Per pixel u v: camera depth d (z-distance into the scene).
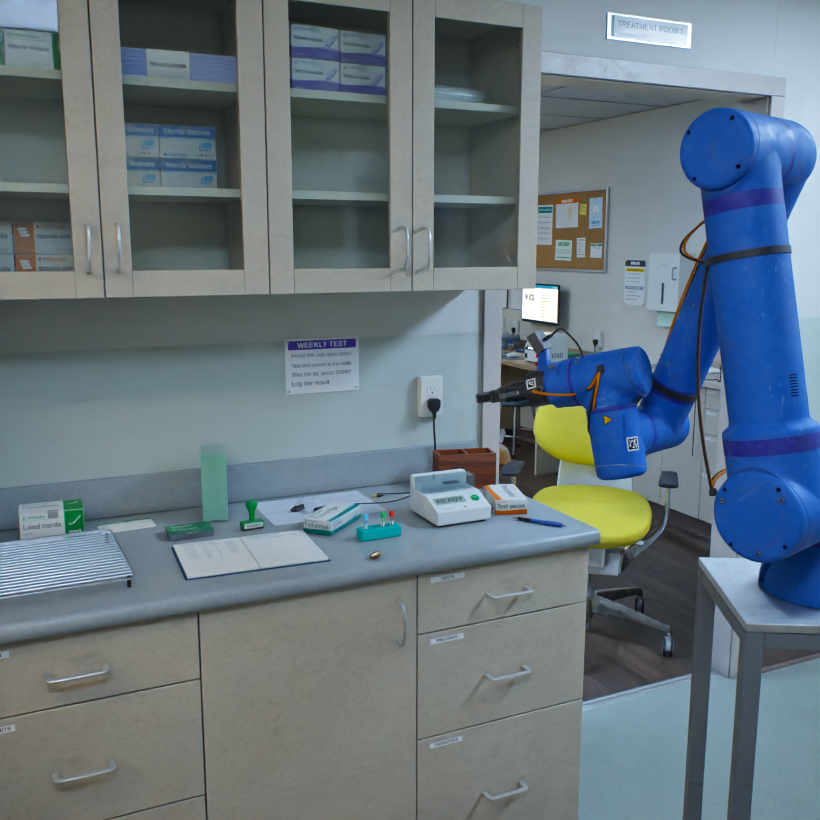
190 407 2.300
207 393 2.313
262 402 2.380
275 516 2.251
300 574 1.854
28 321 2.104
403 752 2.033
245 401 2.359
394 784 2.037
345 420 2.490
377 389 2.517
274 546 2.004
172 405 2.279
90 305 2.157
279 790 1.913
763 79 2.914
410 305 2.519
